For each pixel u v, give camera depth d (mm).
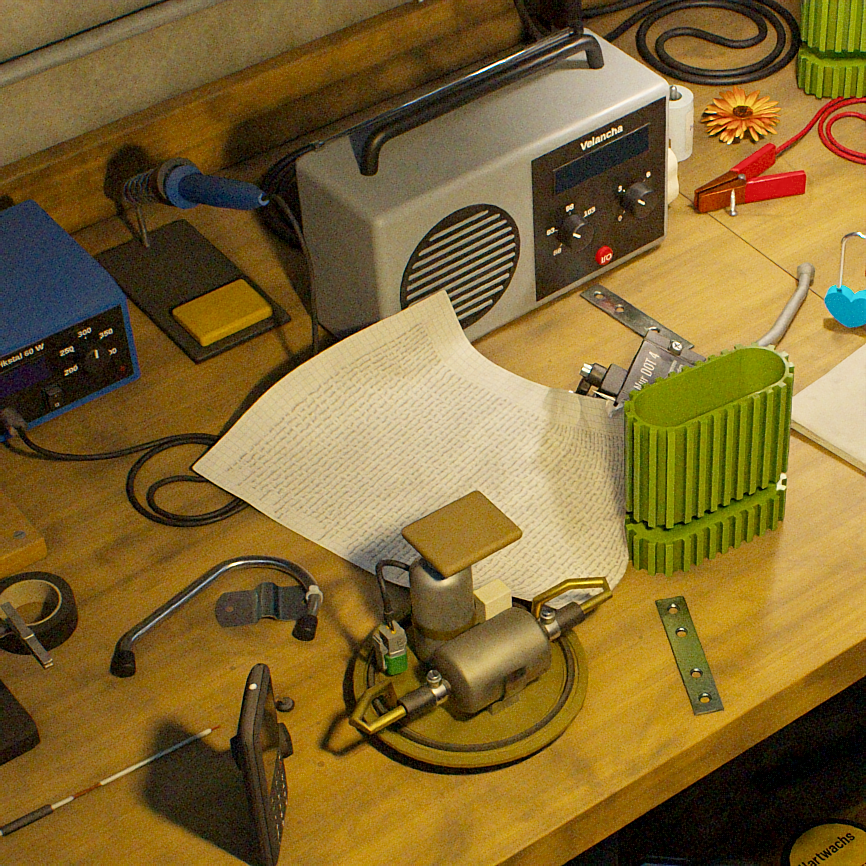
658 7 2015
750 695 1471
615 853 1561
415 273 1611
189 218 1804
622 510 1562
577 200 1683
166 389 1664
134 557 1547
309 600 1510
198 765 1424
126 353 1644
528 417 1649
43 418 1630
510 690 1403
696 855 2258
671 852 2260
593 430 1603
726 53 1975
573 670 1452
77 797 1404
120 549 1552
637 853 2258
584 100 1662
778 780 2309
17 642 1476
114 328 1624
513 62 1695
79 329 1604
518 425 1643
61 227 1658
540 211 1663
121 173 1784
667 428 1454
